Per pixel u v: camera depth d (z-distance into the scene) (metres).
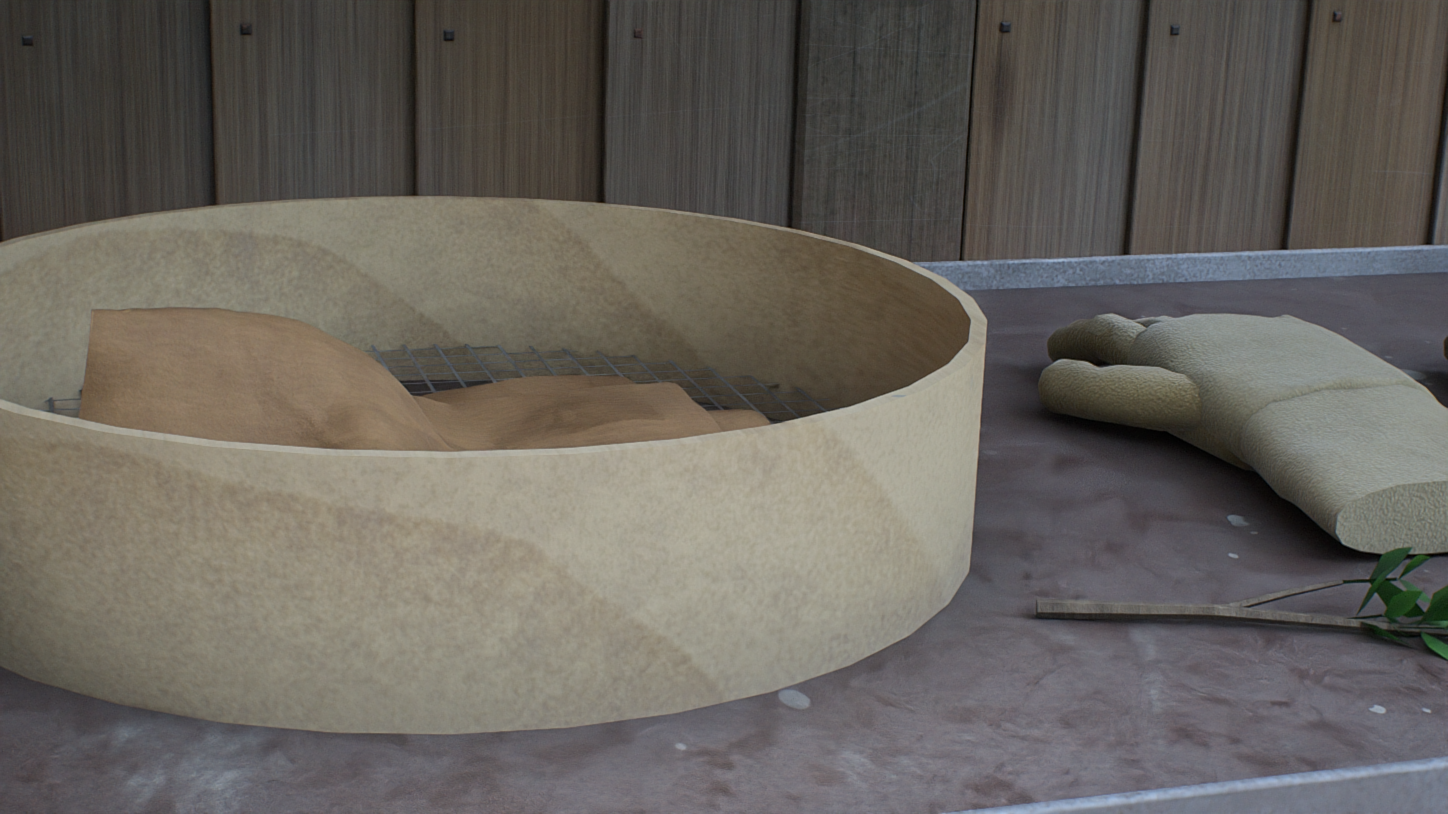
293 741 0.561
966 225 1.225
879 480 0.615
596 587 0.567
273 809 0.525
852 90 1.181
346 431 0.654
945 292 0.750
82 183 1.079
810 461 0.592
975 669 0.622
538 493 0.556
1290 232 1.287
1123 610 0.659
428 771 0.547
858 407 0.605
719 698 0.593
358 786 0.538
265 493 0.552
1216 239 1.277
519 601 0.563
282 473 0.550
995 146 1.217
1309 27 1.255
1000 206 1.229
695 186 1.173
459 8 1.109
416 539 0.554
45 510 0.576
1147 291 1.099
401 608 0.559
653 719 0.582
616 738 0.570
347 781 0.540
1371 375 0.802
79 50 1.061
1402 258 1.161
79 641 0.581
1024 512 0.758
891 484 0.621
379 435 0.652
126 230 0.817
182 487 0.556
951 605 0.670
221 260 0.849
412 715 0.567
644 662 0.579
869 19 1.173
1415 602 0.649
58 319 0.797
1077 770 0.560
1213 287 1.113
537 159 1.145
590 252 0.880
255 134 1.096
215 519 0.556
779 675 0.603
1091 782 0.554
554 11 1.127
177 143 1.090
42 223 1.077
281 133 1.101
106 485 0.563
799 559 0.598
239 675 0.567
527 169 1.144
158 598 0.567
